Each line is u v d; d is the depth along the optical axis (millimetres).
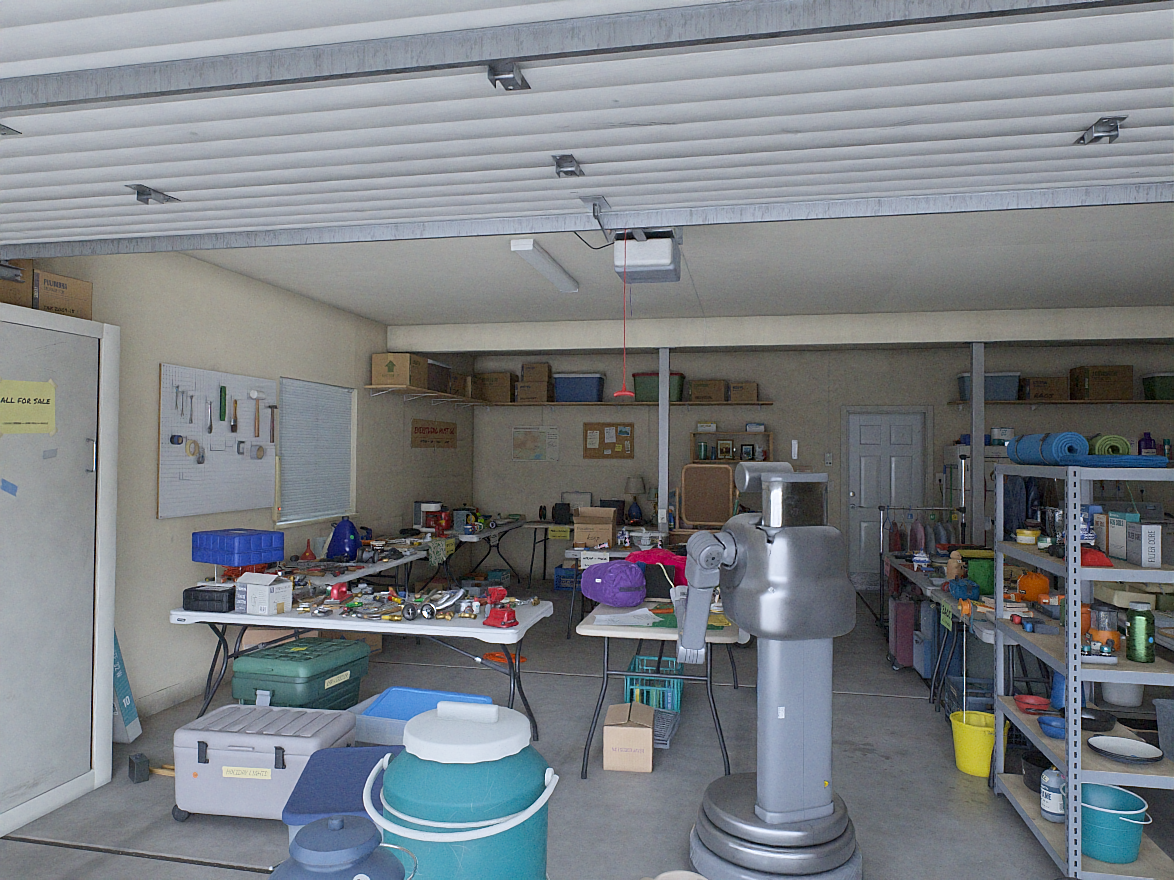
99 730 3707
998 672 3723
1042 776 3261
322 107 1720
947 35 1401
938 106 1693
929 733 4521
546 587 9294
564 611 7902
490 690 5266
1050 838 3077
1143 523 2959
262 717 3563
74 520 3565
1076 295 5995
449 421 9350
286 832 3285
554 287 5874
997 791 3713
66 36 1426
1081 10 1317
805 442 9330
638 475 9724
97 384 3688
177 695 4932
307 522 6325
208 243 2837
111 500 3771
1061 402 8466
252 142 1923
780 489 2835
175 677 4914
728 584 3027
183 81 1520
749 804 2937
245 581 4027
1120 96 1638
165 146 1954
